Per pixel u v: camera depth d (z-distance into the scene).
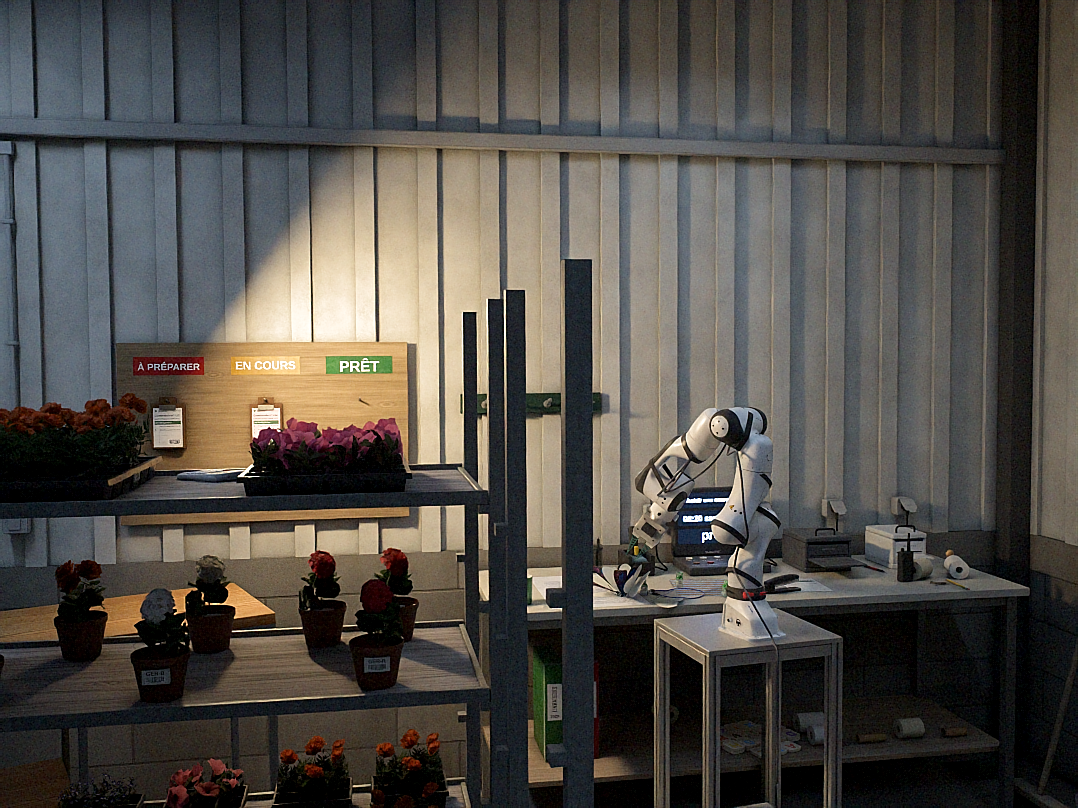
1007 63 4.265
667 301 4.105
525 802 1.830
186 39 3.767
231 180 3.796
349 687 2.130
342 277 3.903
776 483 4.221
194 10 3.768
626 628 4.138
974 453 4.394
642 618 3.432
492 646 2.076
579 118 4.033
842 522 4.279
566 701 1.283
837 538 3.928
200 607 2.393
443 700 2.064
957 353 4.359
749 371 4.202
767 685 3.429
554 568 4.031
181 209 3.791
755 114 4.156
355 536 3.956
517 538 1.805
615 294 4.067
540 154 4.010
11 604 3.731
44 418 1.997
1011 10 4.234
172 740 3.851
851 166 4.238
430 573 3.991
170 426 3.737
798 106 4.186
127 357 3.743
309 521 3.902
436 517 3.985
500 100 3.976
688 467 4.175
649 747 3.736
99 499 1.968
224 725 3.882
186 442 3.776
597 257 4.070
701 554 4.085
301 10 3.812
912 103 4.272
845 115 4.200
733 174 4.129
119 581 3.793
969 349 4.367
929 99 4.284
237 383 3.814
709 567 3.875
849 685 4.319
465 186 3.968
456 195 3.963
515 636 1.813
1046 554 4.210
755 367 4.205
